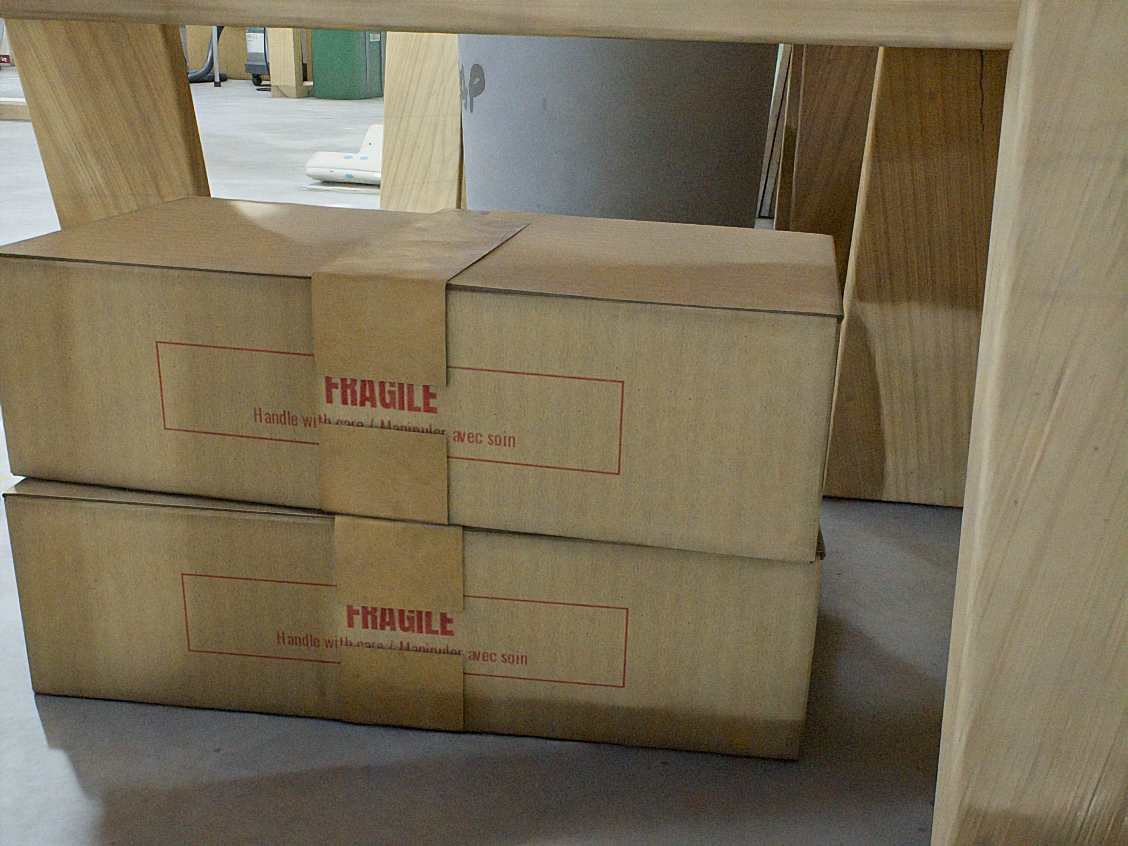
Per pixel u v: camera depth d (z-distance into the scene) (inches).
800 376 14.35
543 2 11.40
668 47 33.98
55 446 16.93
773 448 14.73
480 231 18.51
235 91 163.28
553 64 34.45
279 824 15.28
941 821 11.51
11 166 78.28
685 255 17.26
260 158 87.05
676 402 14.78
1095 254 10.56
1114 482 10.73
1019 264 10.66
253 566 16.76
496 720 17.19
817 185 46.28
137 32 22.75
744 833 15.36
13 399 16.81
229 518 16.55
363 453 15.88
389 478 15.92
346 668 17.10
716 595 16.08
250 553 16.69
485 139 37.08
